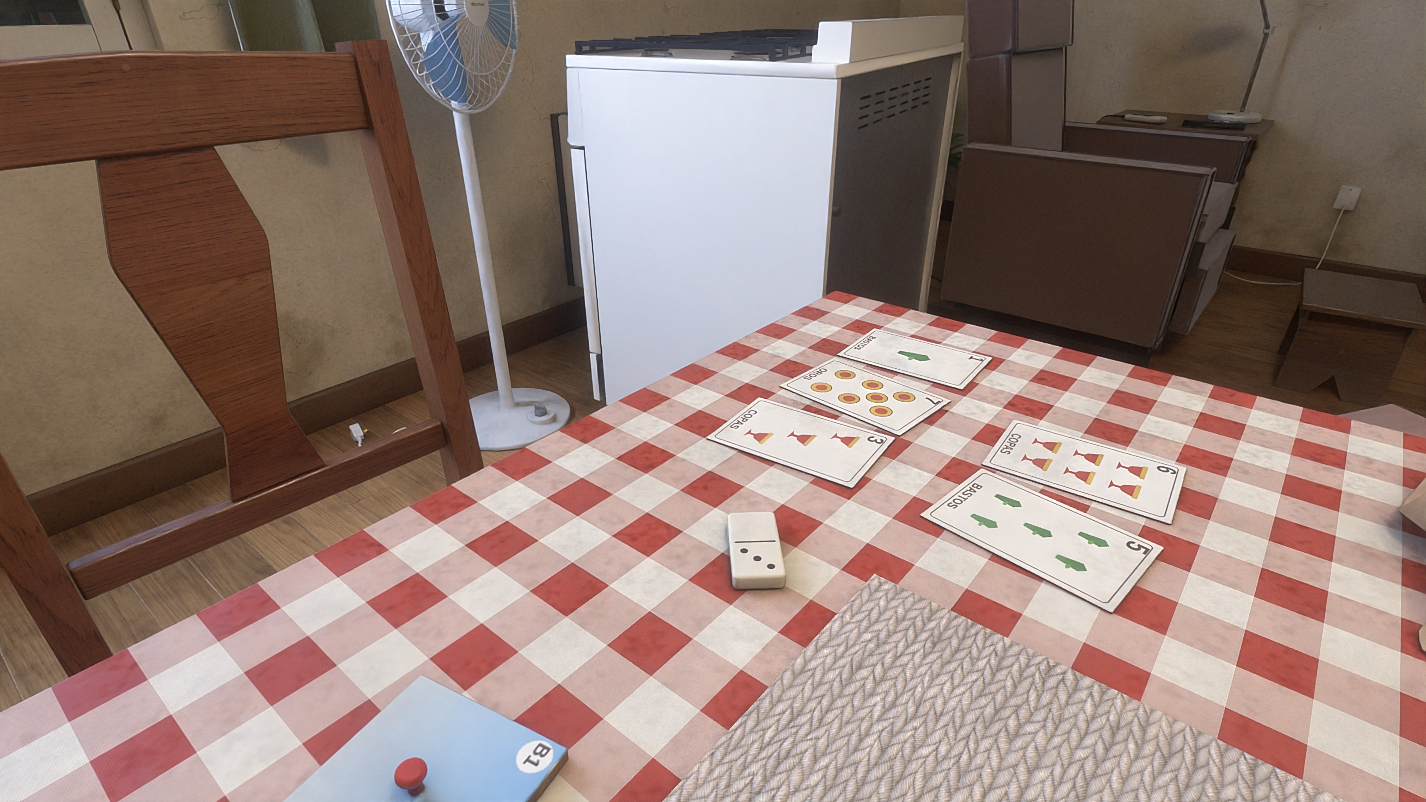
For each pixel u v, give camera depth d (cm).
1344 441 43.8
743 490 39.5
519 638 30.3
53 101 54.2
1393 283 214.4
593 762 25.4
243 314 67.5
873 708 26.8
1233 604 32.0
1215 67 289.8
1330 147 277.1
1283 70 277.4
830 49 127.7
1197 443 43.6
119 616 136.1
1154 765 24.8
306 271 181.9
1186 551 35.0
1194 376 222.1
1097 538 35.7
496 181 215.2
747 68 131.4
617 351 176.4
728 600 32.2
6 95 52.3
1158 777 24.4
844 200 148.5
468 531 36.5
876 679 28.0
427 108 192.8
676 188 149.1
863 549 35.2
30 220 140.1
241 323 67.6
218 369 67.1
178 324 64.0
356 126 70.0
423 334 79.6
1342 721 26.7
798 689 27.6
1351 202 276.6
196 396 171.4
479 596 32.5
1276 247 298.9
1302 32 270.2
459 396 84.4
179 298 63.6
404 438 81.8
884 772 24.6
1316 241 290.1
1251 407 47.5
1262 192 295.1
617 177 155.1
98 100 56.0
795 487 39.8
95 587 64.2
